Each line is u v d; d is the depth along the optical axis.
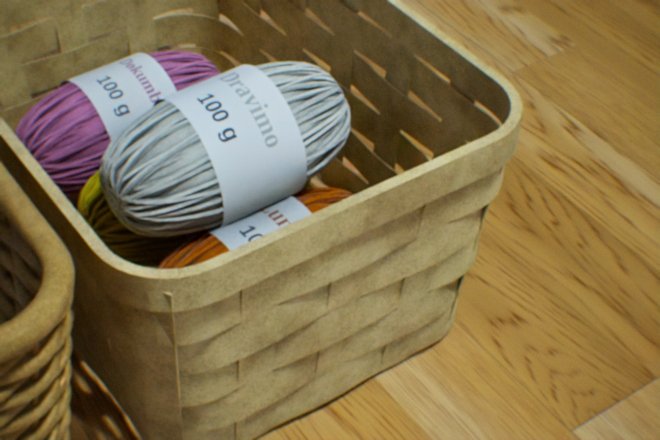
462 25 1.026
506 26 1.026
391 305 0.693
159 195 0.682
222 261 0.569
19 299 0.580
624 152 0.906
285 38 0.852
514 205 0.860
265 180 0.700
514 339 0.767
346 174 0.838
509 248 0.828
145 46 0.920
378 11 0.750
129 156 0.681
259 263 0.583
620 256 0.824
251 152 0.689
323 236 0.600
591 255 0.824
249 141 0.688
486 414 0.723
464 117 0.715
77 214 0.591
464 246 0.695
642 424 0.719
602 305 0.790
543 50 1.002
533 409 0.726
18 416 0.536
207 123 0.683
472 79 0.696
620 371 0.749
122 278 0.567
